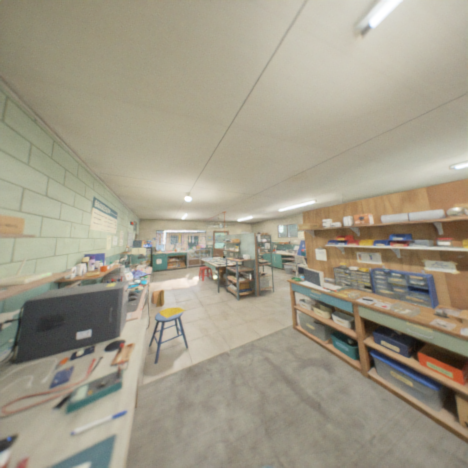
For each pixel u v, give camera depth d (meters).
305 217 2.345
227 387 1.172
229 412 1.003
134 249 4.386
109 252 2.528
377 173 2.075
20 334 0.750
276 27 0.615
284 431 0.899
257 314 2.284
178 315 1.634
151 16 0.578
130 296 1.582
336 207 1.935
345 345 1.398
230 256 4.184
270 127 1.170
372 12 0.563
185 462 0.782
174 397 1.105
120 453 0.423
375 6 0.549
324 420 0.949
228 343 1.664
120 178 2.071
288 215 5.866
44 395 0.588
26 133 0.923
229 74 0.787
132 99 0.916
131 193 2.740
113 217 2.651
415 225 1.330
